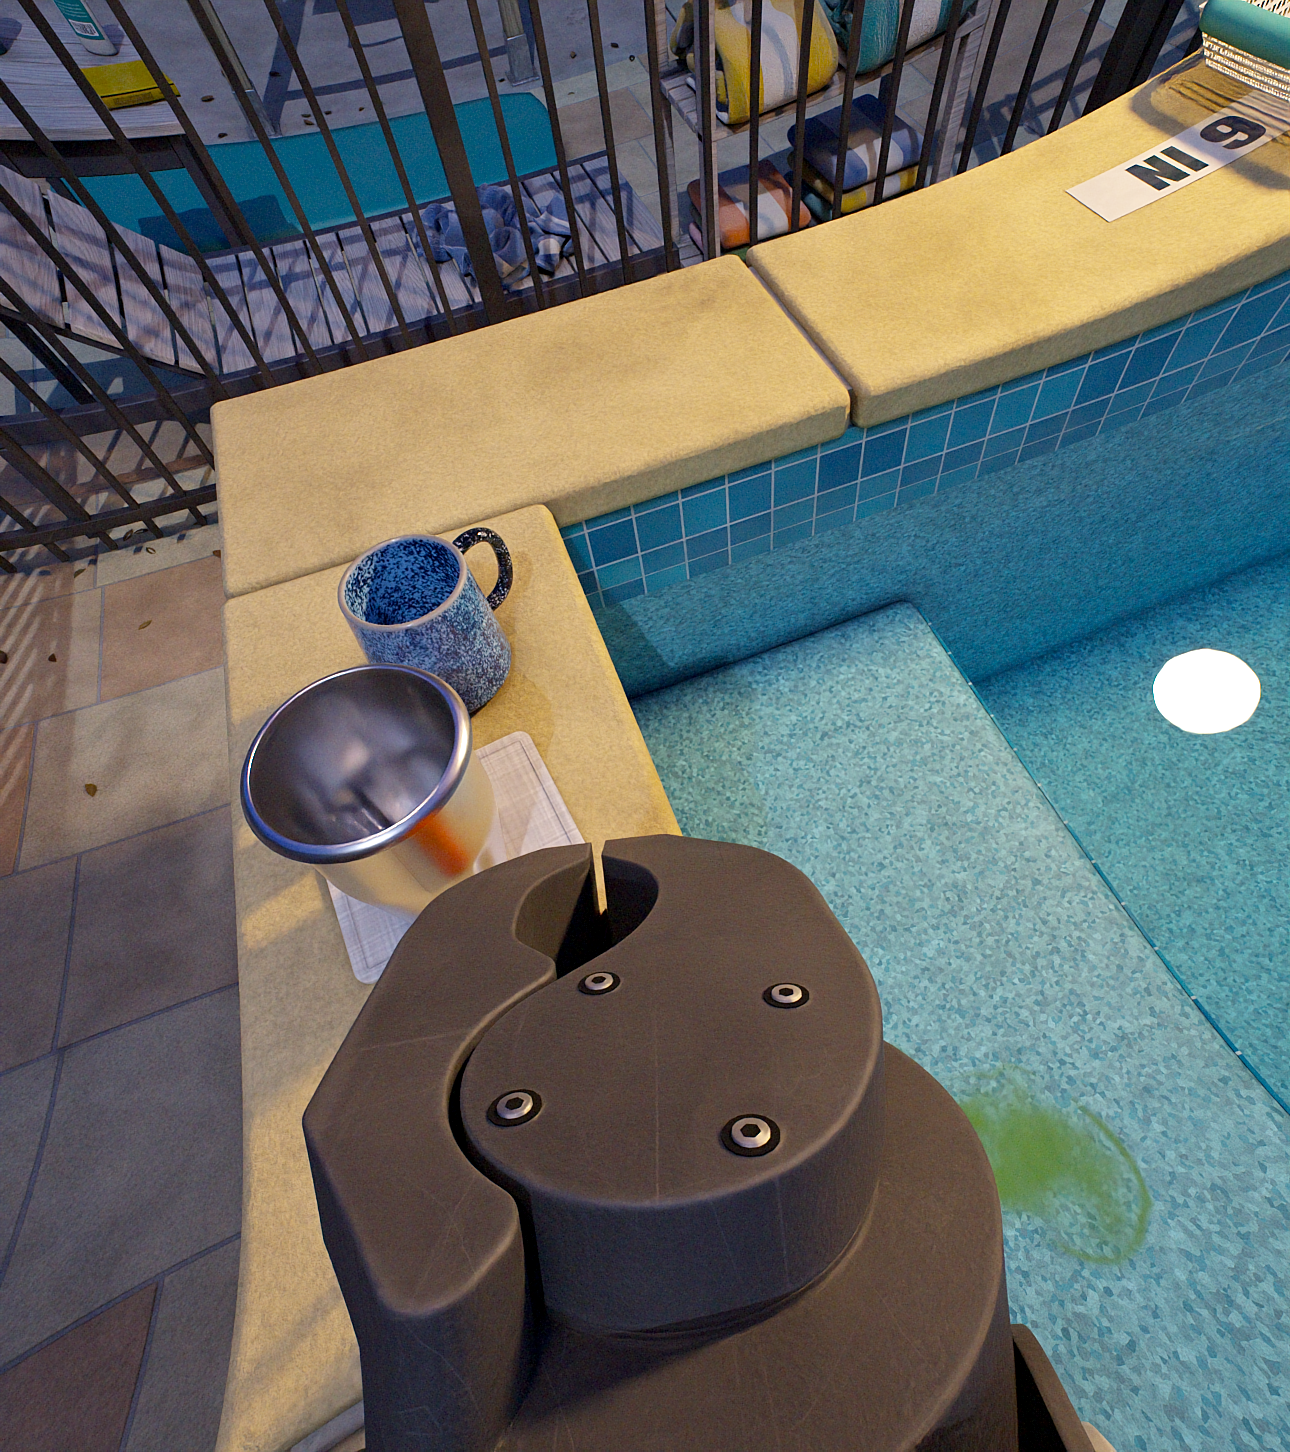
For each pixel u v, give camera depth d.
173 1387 1.206
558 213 2.193
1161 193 0.868
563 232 2.132
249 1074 0.486
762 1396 0.064
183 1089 1.406
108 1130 1.387
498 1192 0.069
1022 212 0.895
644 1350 0.068
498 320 1.947
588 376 0.830
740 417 0.769
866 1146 0.078
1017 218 0.891
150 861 1.658
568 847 0.177
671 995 0.096
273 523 0.757
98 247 2.151
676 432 0.767
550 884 0.144
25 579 2.158
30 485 2.365
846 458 0.849
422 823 0.375
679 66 2.066
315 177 3.154
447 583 0.613
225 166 3.221
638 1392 0.066
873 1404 0.064
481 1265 0.062
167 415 2.052
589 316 0.889
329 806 0.468
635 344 0.851
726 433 0.763
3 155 2.339
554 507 0.756
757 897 0.120
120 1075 1.432
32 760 1.834
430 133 3.268
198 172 2.428
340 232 2.382
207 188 2.453
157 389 1.852
